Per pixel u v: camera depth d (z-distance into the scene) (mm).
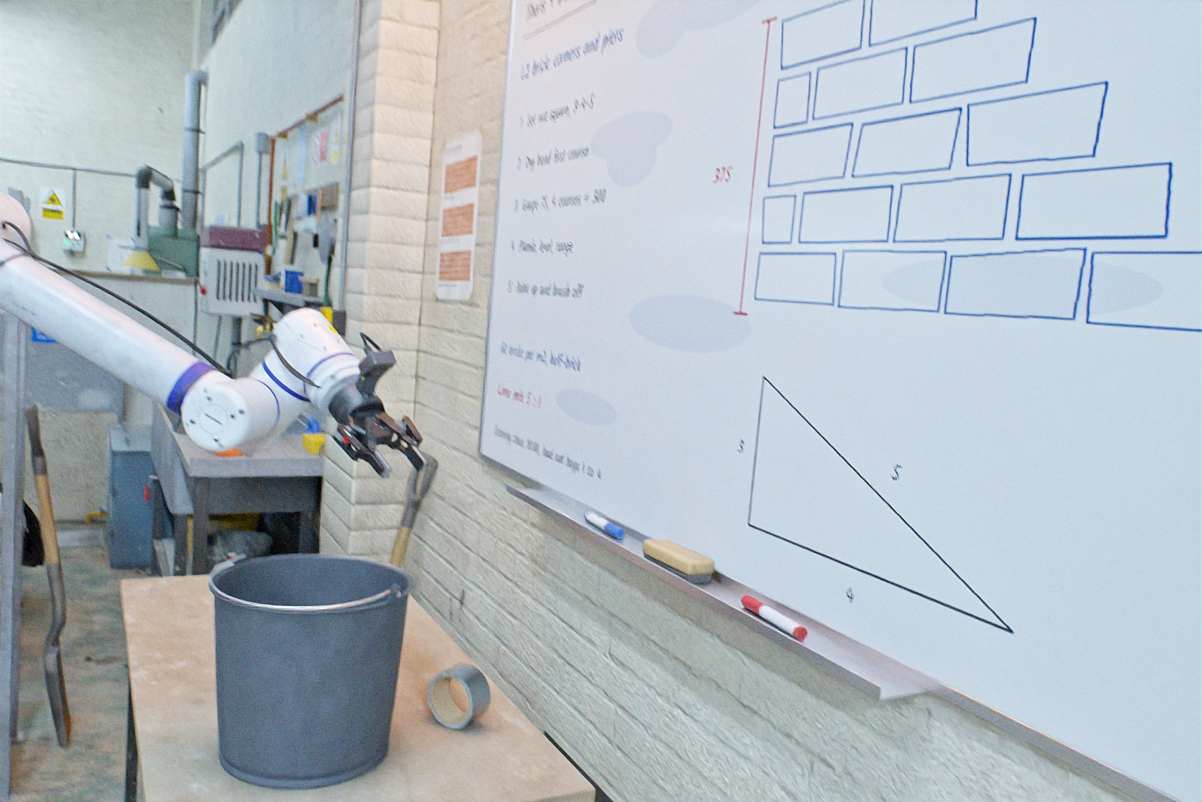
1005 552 1018
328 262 3540
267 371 1571
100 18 8964
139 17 9108
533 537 2101
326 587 1616
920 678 1110
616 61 1796
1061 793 969
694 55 1565
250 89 5925
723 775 1470
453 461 2560
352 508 2814
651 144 1677
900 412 1153
